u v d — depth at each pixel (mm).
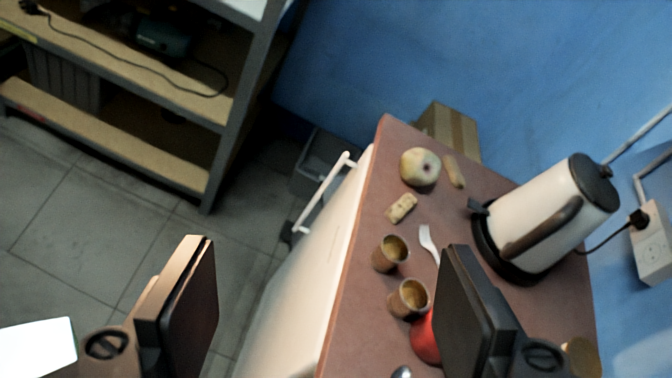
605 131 1027
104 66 1146
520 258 724
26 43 1232
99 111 1456
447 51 1530
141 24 1171
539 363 82
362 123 1853
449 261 116
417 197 776
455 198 822
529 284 758
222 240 1550
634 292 741
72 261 1272
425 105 1717
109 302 1260
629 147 919
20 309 1117
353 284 610
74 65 1271
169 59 1261
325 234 912
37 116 1365
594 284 856
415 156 743
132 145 1459
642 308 706
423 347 569
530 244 634
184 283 99
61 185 1390
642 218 725
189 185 1470
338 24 1545
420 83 1649
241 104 1137
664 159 786
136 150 1455
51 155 1428
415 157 742
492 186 899
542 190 681
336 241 785
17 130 1411
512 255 660
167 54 1235
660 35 946
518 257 724
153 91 1176
